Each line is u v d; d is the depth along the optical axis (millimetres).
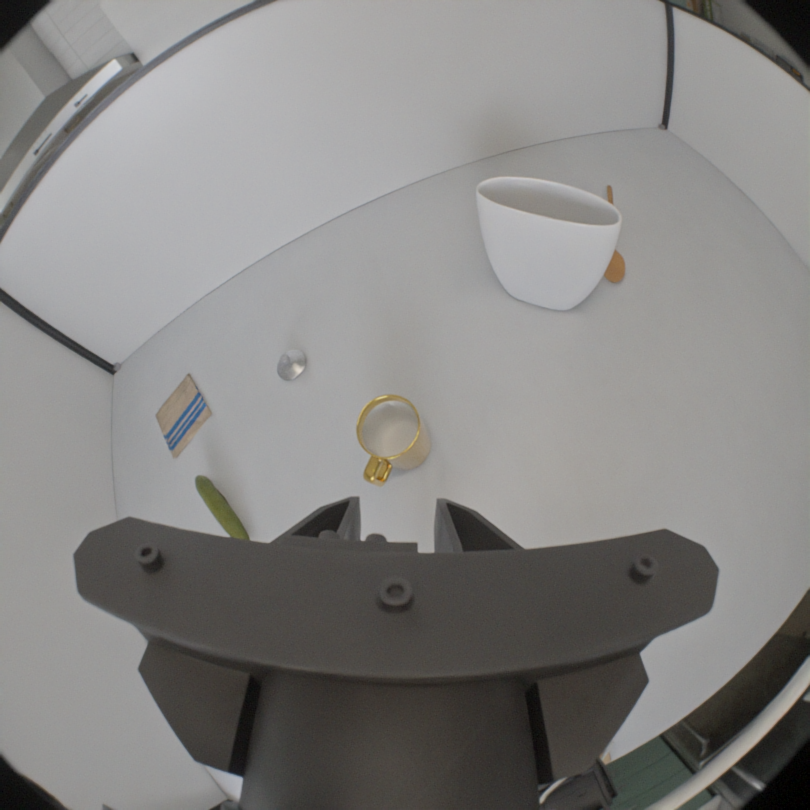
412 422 531
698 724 417
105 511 605
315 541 56
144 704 381
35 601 294
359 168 659
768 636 227
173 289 719
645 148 638
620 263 532
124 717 308
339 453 551
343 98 496
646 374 468
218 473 595
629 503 416
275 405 612
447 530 89
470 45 432
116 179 419
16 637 197
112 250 541
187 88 346
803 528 270
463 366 550
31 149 315
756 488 345
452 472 499
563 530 432
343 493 527
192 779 305
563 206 423
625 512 414
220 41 289
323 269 699
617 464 440
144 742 297
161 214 545
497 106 590
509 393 517
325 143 576
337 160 623
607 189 593
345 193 705
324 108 504
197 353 717
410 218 694
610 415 466
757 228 473
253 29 294
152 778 225
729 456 382
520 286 512
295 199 670
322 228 752
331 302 660
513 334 547
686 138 604
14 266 380
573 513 436
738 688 415
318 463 554
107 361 773
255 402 625
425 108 565
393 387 567
